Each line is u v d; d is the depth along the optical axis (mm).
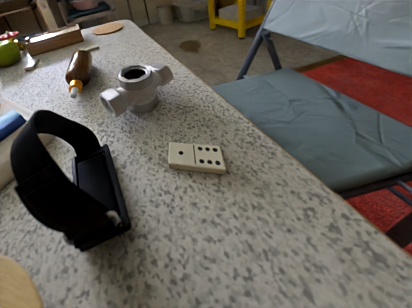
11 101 329
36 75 426
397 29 347
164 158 192
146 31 2447
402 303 97
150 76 243
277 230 130
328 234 124
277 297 106
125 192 171
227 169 171
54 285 128
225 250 127
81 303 119
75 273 131
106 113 269
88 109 284
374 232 120
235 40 1749
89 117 268
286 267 115
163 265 126
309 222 130
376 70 1091
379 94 949
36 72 440
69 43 558
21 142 118
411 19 334
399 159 351
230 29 1984
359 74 1091
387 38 358
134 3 2558
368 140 390
